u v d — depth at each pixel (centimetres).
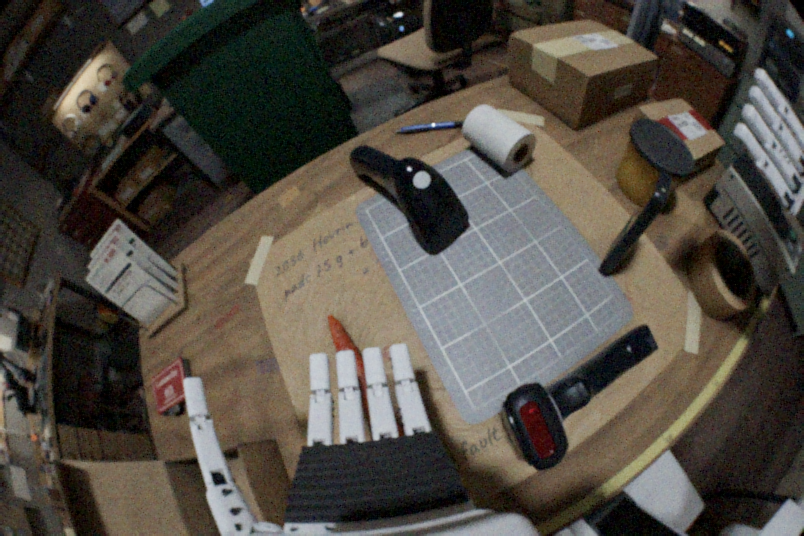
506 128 30.9
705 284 21.4
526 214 32.7
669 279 25.6
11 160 64.1
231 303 37.9
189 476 25.8
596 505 19.1
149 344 39.6
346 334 31.2
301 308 34.9
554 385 21.4
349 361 20.6
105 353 134.4
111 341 129.6
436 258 33.2
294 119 87.1
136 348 152.3
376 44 201.4
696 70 71.7
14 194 73.6
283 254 38.8
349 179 41.3
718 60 54.7
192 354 36.4
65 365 104.3
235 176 188.9
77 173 138.3
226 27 50.4
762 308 18.8
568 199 32.5
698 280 22.7
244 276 39.1
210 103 66.8
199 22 42.8
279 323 34.8
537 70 34.4
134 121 124.9
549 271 29.6
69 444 57.6
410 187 27.7
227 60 58.9
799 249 11.5
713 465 57.7
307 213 40.6
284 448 28.7
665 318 24.3
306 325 33.9
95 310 139.7
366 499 9.5
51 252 117.0
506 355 27.5
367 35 190.9
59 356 101.5
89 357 130.9
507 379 26.6
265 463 25.1
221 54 56.4
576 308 27.4
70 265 137.2
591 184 32.5
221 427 31.1
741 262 19.5
